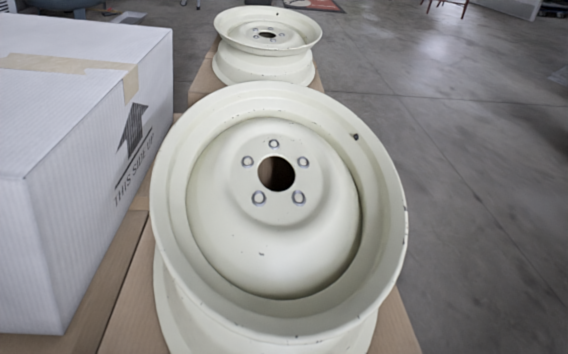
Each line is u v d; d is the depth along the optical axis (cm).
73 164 32.6
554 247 80.7
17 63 43.0
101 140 38.1
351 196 41.6
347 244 35.5
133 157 49.4
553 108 157.7
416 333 59.4
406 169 102.6
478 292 67.9
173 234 30.7
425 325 60.8
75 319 35.8
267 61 78.8
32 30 54.8
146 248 41.3
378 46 220.4
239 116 56.6
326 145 49.9
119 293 39.1
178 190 38.4
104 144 39.0
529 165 111.8
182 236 32.7
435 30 281.7
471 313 63.8
